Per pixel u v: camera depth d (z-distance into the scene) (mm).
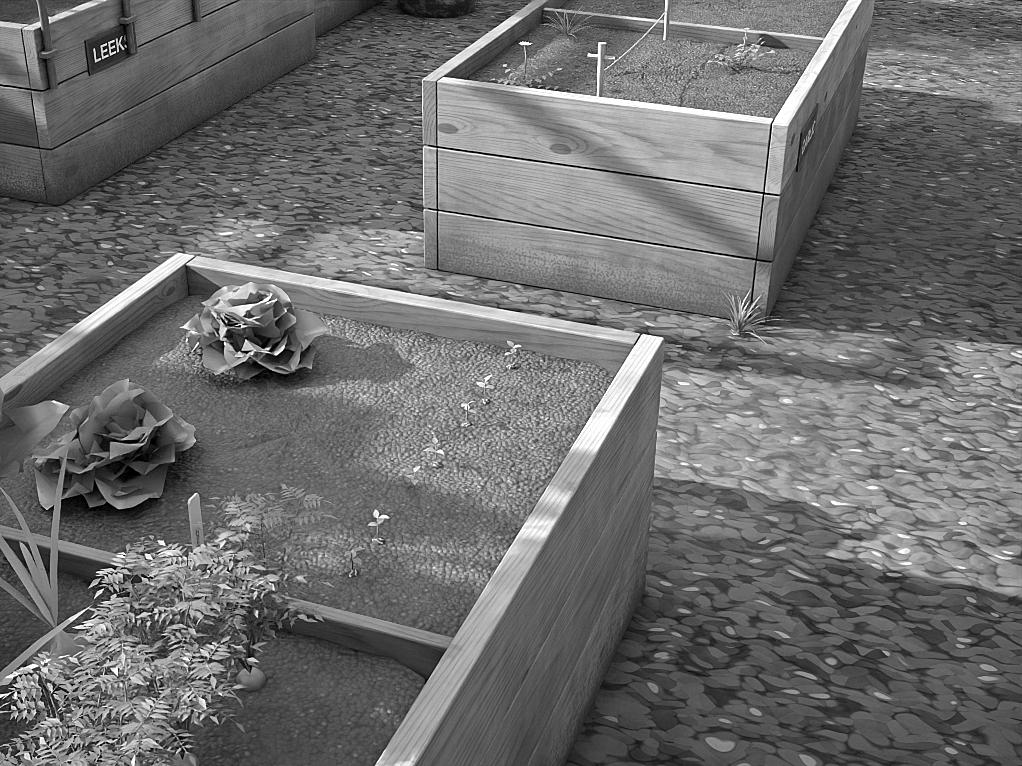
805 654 2123
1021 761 1935
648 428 2039
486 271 3255
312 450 1829
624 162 3016
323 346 2079
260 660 1469
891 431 2697
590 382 2001
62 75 3517
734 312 3054
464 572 1605
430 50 4882
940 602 2239
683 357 2945
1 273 3248
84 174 3677
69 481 1734
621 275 3141
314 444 1842
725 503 2473
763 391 2824
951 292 3243
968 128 4253
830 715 2008
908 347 3001
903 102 4463
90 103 3646
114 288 3189
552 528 1616
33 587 1435
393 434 1864
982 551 2361
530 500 1738
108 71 3695
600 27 3639
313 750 1355
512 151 3095
